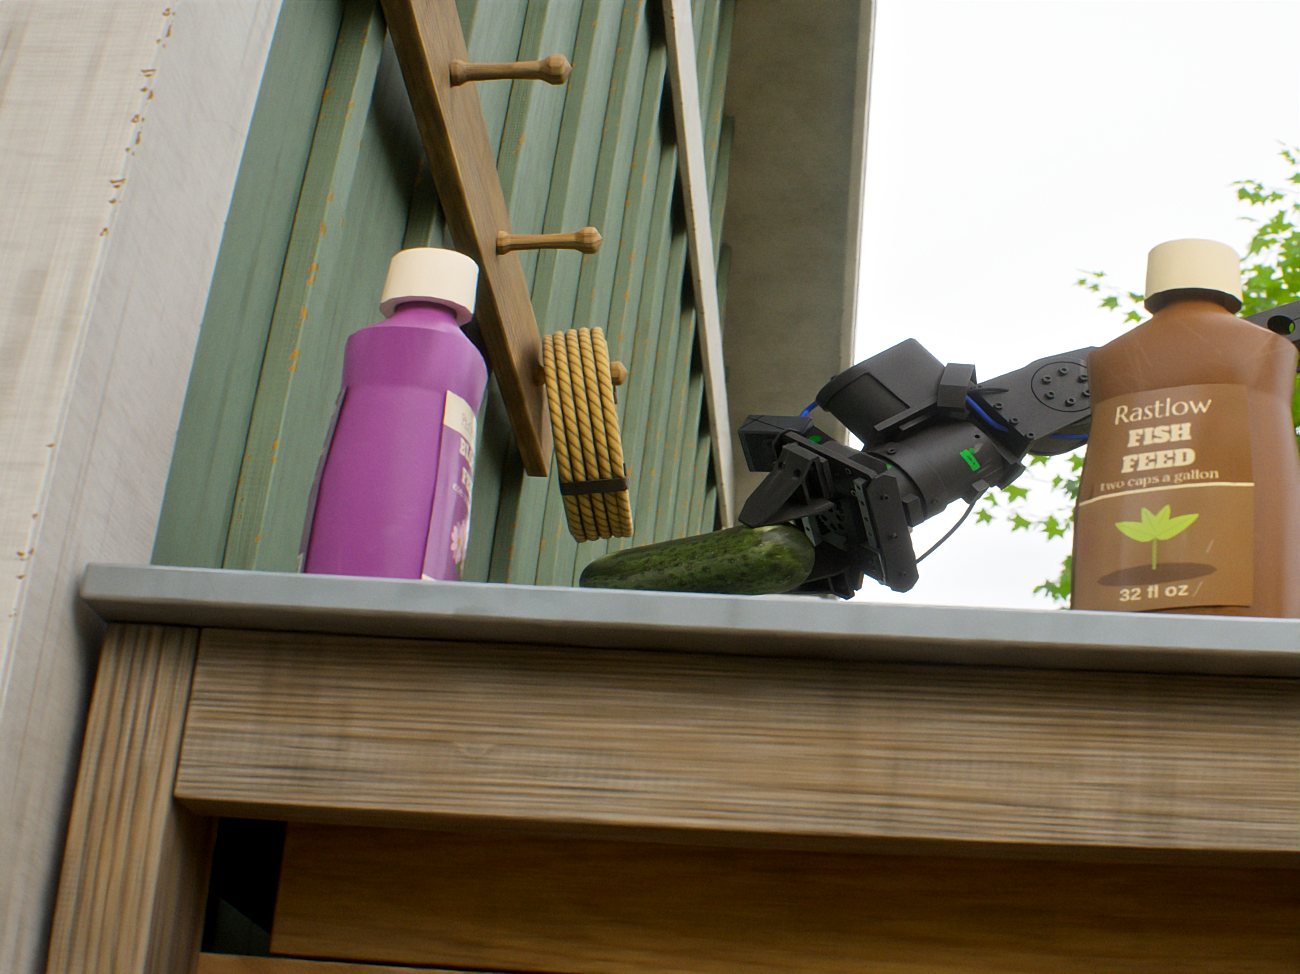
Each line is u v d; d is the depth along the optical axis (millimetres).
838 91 4640
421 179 1835
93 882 991
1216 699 1047
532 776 1021
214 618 1036
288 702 1032
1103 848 1018
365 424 1153
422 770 1020
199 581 1023
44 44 1077
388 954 1075
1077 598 1113
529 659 1045
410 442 1149
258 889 1245
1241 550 1088
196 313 1185
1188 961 1086
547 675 1042
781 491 1582
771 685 1043
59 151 1051
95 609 1032
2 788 945
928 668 1049
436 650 1045
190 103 1139
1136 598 1092
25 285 1020
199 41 1141
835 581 1658
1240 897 1100
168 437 1154
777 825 1015
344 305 1637
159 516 1148
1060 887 1100
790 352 5077
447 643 1047
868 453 1645
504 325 2042
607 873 1096
